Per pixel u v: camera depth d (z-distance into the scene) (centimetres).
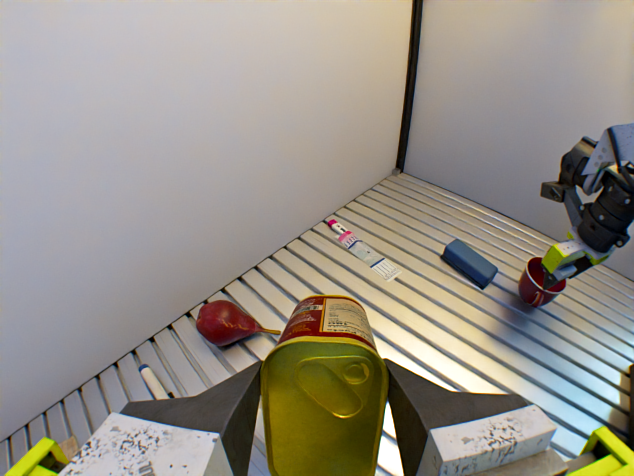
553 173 48.7
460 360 35.0
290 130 42.6
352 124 54.2
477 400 7.0
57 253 22.6
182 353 36.2
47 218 20.7
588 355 31.2
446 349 36.4
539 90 42.8
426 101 63.2
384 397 10.6
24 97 14.8
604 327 34.5
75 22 15.2
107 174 24.5
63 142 19.4
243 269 48.7
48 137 18.0
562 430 23.7
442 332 38.7
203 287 42.9
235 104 33.1
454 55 51.9
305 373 11.0
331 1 35.1
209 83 29.0
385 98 58.9
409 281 47.2
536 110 45.4
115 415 5.8
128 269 31.0
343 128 52.6
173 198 32.4
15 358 20.6
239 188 40.3
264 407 10.9
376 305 43.5
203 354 36.4
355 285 46.9
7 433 20.4
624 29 25.4
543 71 40.2
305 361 10.7
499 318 39.8
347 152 57.3
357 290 46.0
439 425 6.3
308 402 11.0
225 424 6.5
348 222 62.2
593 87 34.5
